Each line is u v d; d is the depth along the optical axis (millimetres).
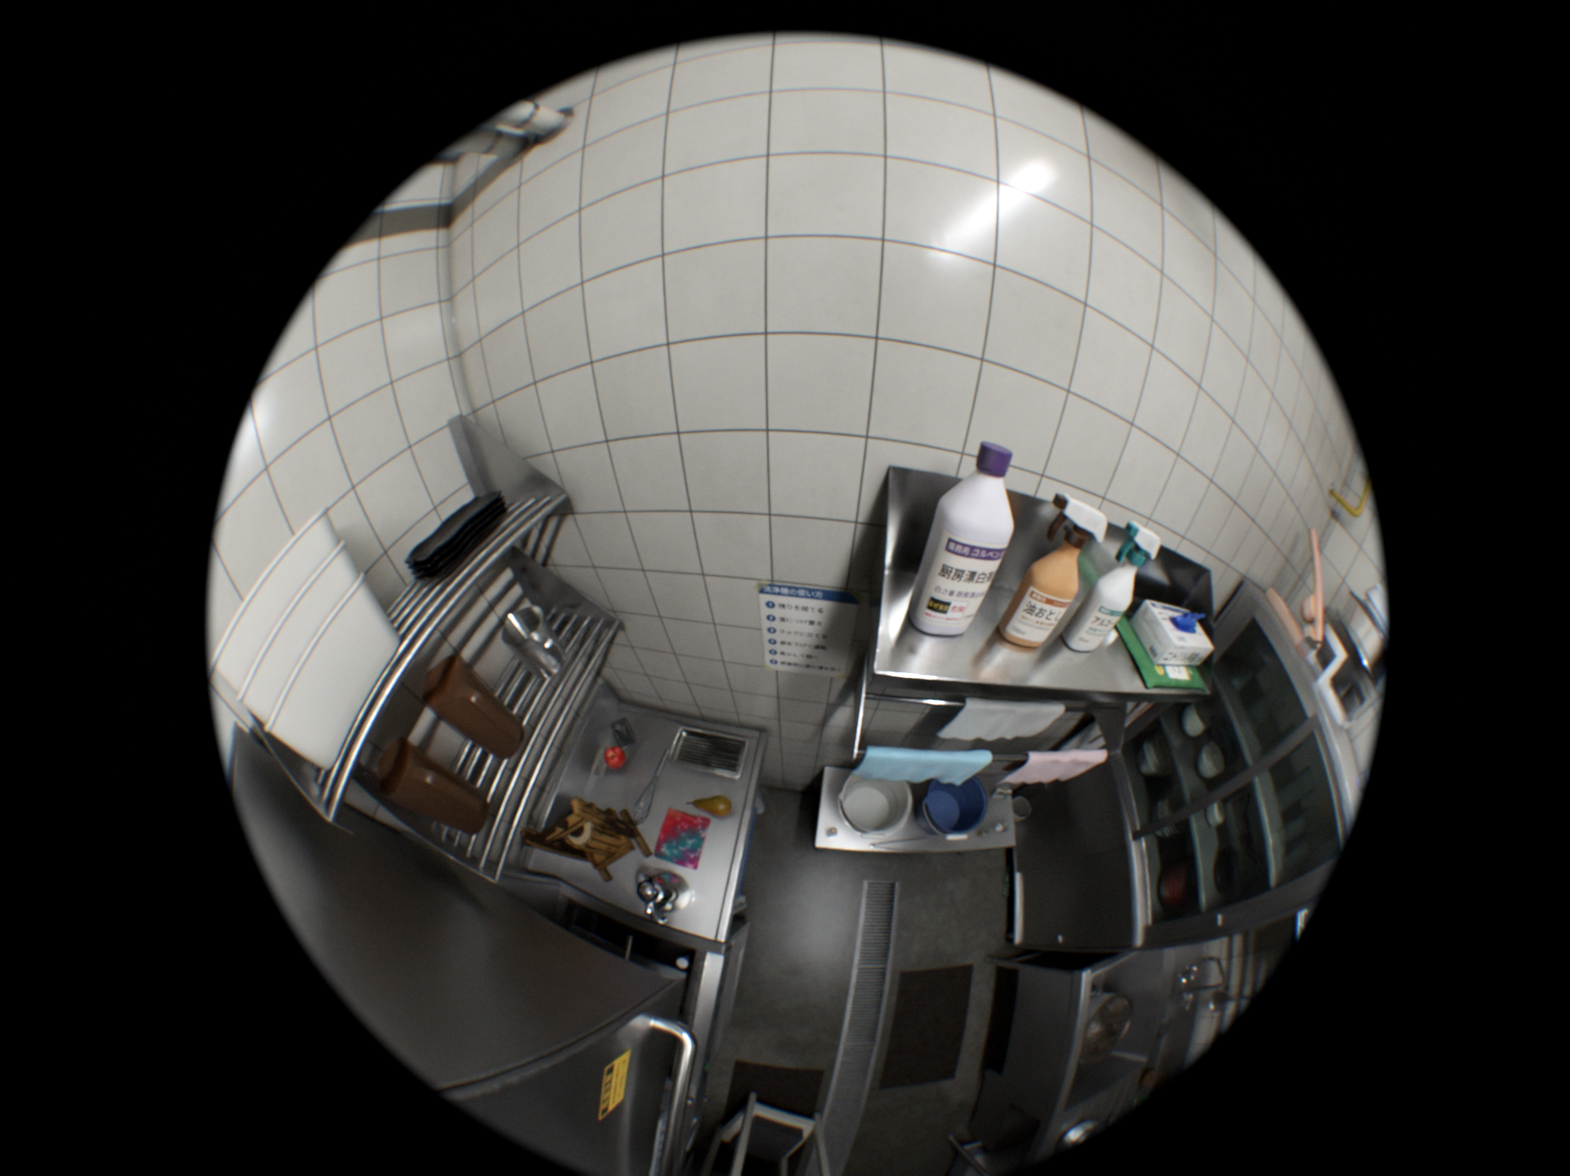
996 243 175
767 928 1198
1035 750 1091
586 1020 127
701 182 151
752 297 298
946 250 207
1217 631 433
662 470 511
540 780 766
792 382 387
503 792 606
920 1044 646
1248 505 223
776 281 278
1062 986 429
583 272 240
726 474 508
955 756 706
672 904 665
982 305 253
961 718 753
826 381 381
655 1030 205
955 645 474
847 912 1260
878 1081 493
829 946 1130
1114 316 178
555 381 380
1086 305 189
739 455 481
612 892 720
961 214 157
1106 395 274
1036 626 436
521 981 134
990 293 236
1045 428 352
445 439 355
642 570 690
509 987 110
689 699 1100
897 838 1136
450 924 139
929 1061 547
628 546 645
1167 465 296
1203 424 203
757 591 690
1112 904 532
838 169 135
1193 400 188
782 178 152
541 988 143
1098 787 861
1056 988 446
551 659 623
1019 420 357
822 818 1208
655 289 282
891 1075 513
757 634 790
